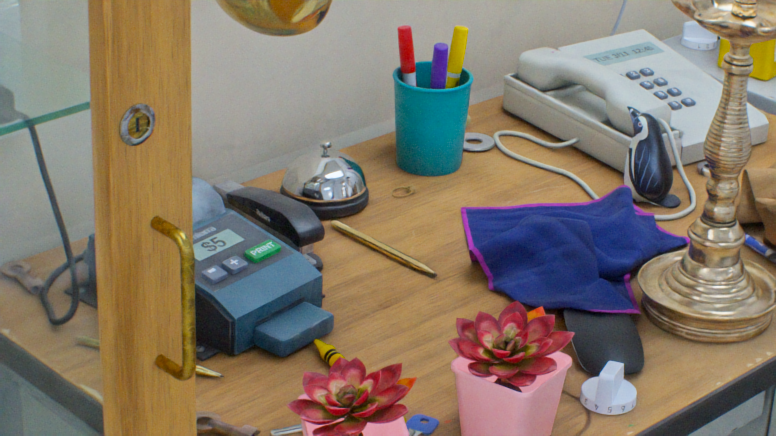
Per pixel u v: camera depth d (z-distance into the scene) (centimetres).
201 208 155.1
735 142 146.5
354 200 168.5
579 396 141.8
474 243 164.2
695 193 177.5
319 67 178.5
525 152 184.1
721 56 208.7
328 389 125.4
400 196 172.5
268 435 134.2
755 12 142.6
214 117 170.6
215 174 173.4
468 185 176.1
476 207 171.4
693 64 196.0
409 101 174.0
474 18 192.8
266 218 157.8
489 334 132.9
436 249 163.3
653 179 172.1
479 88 197.7
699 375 145.7
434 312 152.7
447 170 177.7
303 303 148.7
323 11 128.4
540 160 182.5
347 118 184.1
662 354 148.5
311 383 126.7
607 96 180.7
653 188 172.4
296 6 127.6
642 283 154.8
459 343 132.5
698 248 151.3
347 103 183.3
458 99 174.2
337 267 159.1
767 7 146.2
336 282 156.6
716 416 144.9
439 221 168.6
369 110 186.1
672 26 220.3
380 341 147.8
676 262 155.1
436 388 141.7
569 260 156.1
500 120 191.3
